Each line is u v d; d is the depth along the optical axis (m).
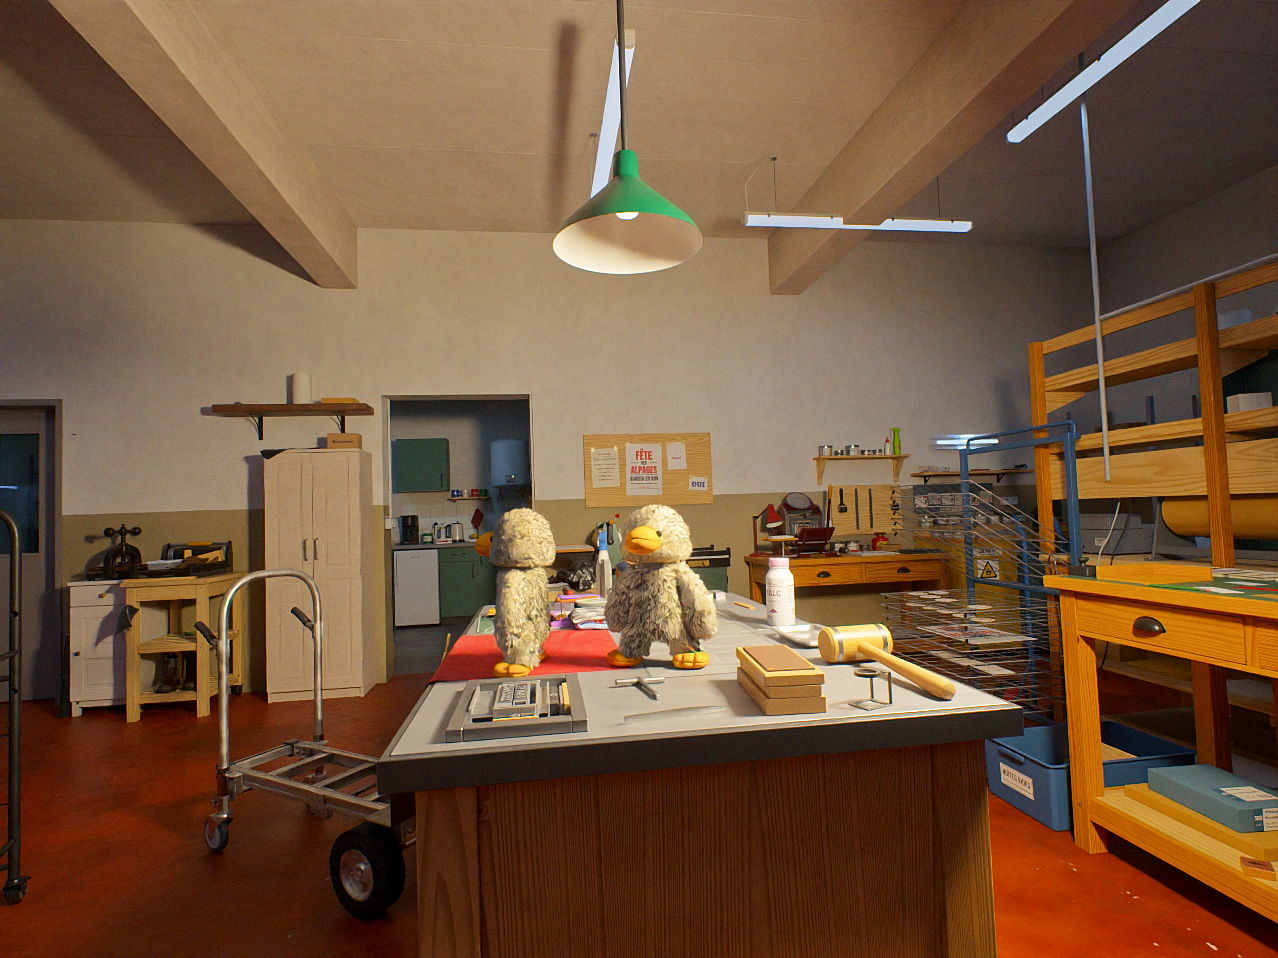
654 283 5.223
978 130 3.085
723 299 5.298
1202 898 1.908
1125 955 1.682
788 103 3.547
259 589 4.705
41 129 3.562
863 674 0.866
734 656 1.194
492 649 1.335
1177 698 3.784
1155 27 2.443
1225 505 2.337
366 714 4.024
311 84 3.267
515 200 4.568
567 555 4.569
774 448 5.300
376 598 4.815
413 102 3.435
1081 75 2.753
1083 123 2.893
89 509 4.573
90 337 4.625
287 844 2.420
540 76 3.260
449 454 7.883
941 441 5.443
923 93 3.189
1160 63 3.318
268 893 2.102
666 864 0.823
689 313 5.252
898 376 5.483
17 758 2.094
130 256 4.686
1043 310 5.704
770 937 0.838
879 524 5.382
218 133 2.902
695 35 3.010
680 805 0.829
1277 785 2.293
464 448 7.925
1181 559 2.691
